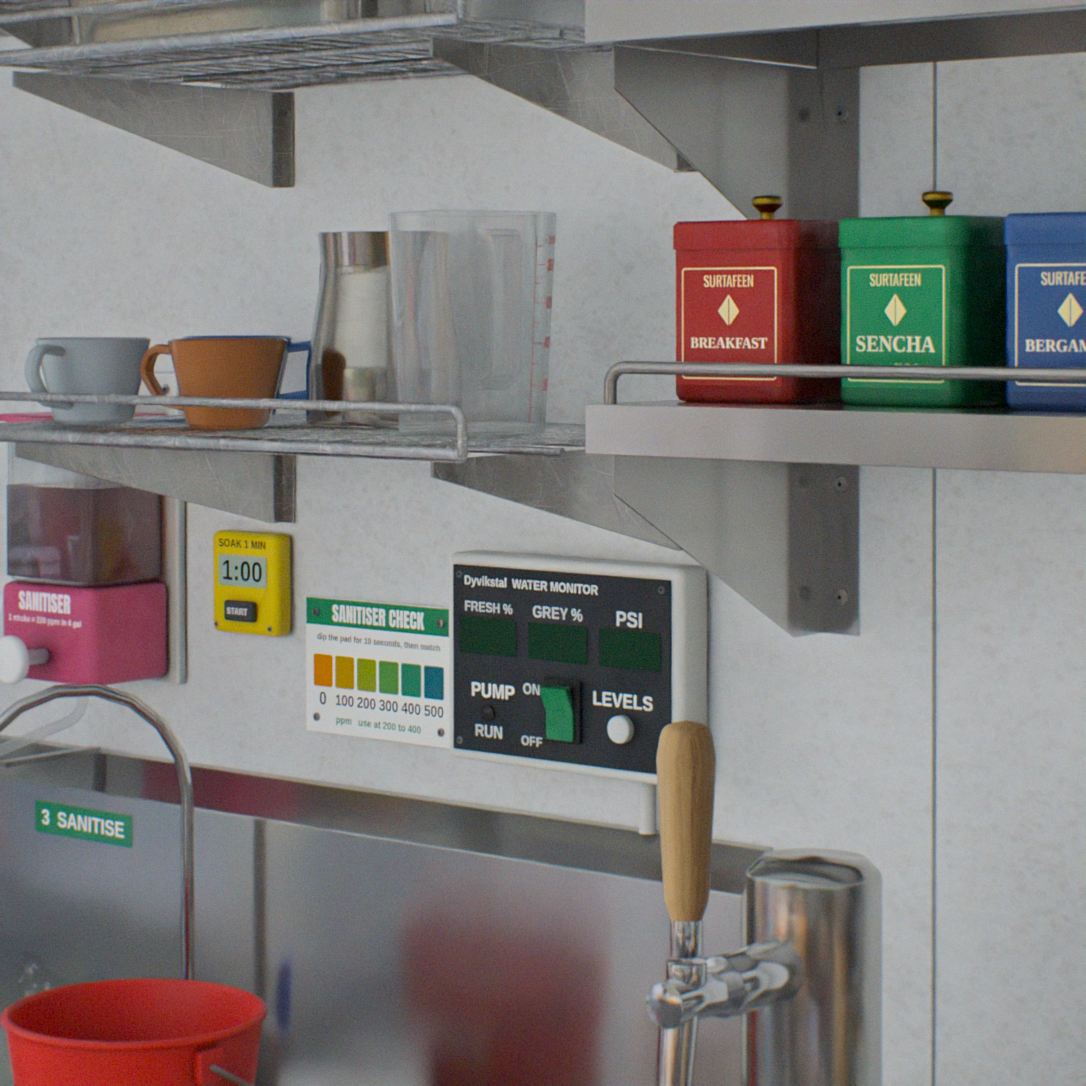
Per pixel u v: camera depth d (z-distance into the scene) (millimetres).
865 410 1578
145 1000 2044
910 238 1615
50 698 2119
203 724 2261
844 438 1573
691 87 1758
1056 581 1771
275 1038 2160
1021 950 1792
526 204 2038
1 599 2415
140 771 2278
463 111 2075
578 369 2011
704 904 1486
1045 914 1781
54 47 1904
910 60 1830
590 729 1962
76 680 2213
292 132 2181
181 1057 1883
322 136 2165
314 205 2172
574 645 1969
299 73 2026
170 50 1837
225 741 2245
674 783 1478
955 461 1528
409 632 2113
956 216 1599
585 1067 1968
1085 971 1764
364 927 2099
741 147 1801
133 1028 2041
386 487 2130
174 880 2228
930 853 1834
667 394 1961
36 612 2241
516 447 1780
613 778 1959
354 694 2149
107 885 2278
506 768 2060
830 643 1880
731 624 1930
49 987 2325
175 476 2105
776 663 1907
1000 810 1800
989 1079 1809
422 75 2075
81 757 2327
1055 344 1551
